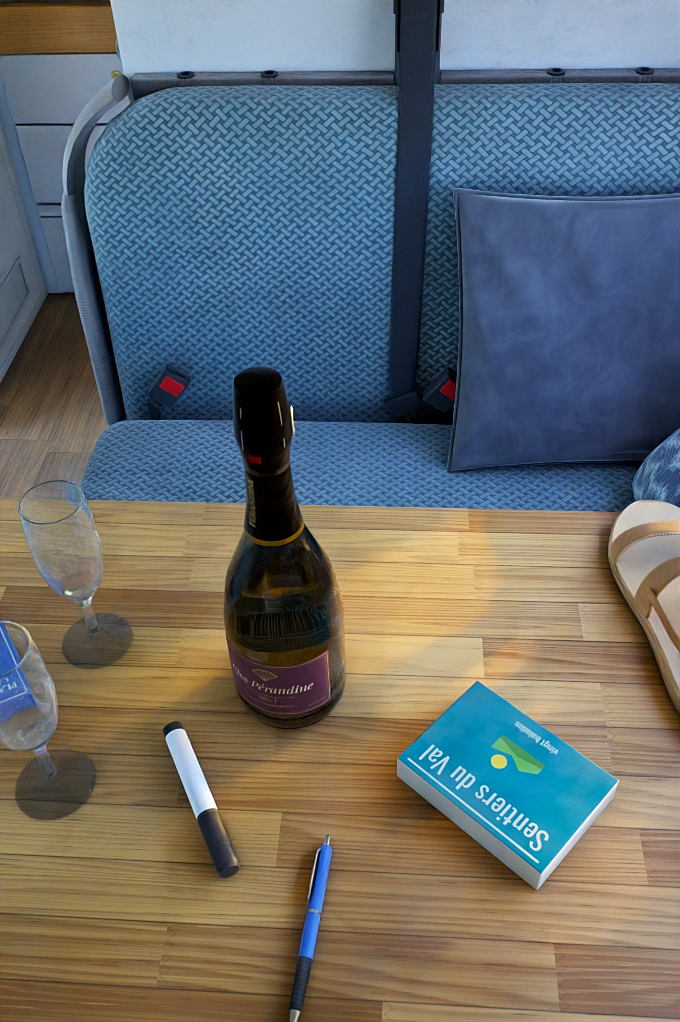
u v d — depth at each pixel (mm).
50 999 636
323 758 761
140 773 757
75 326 2755
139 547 937
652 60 1308
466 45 1310
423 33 1229
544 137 1271
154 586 899
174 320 1481
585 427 1356
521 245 1288
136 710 800
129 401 1589
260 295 1449
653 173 1290
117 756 768
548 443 1366
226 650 842
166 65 1355
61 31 2337
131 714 797
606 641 836
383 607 872
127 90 1351
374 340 1477
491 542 927
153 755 768
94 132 2514
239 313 1470
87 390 2530
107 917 675
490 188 1318
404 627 854
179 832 719
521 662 823
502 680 810
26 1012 631
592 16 1274
